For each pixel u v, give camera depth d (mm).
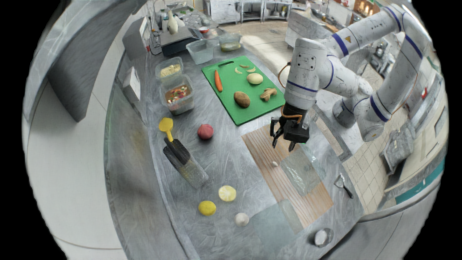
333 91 393
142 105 589
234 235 421
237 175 544
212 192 508
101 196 147
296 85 382
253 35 2908
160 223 312
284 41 2818
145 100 659
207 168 557
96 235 79
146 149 477
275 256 365
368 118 495
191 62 920
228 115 688
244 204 485
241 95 671
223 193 474
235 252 382
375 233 203
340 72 347
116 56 360
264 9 3121
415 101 1529
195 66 893
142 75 702
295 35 2223
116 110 320
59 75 66
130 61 518
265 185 522
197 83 804
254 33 2976
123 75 417
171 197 476
